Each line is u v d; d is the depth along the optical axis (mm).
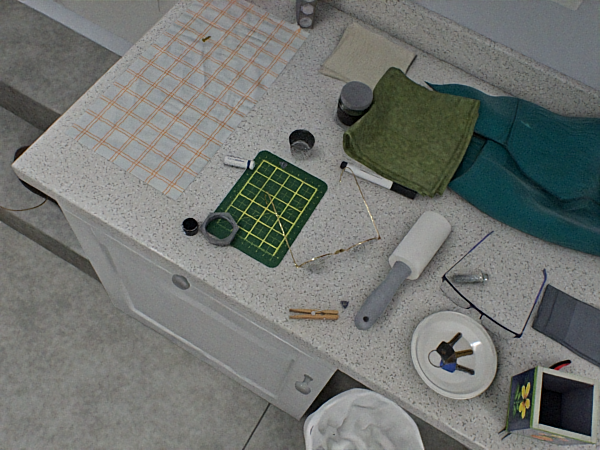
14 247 1760
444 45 1050
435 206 927
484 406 785
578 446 773
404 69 1050
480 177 913
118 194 875
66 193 866
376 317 794
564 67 982
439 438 1633
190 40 1034
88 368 1618
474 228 916
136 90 969
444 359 800
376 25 1095
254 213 882
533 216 884
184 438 1560
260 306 816
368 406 1421
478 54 1027
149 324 1502
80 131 919
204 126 950
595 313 859
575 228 879
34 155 890
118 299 1454
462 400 785
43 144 901
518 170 964
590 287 889
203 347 1378
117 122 935
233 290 823
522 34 974
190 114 958
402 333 821
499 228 921
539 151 946
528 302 865
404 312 836
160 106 959
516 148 952
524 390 729
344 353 798
